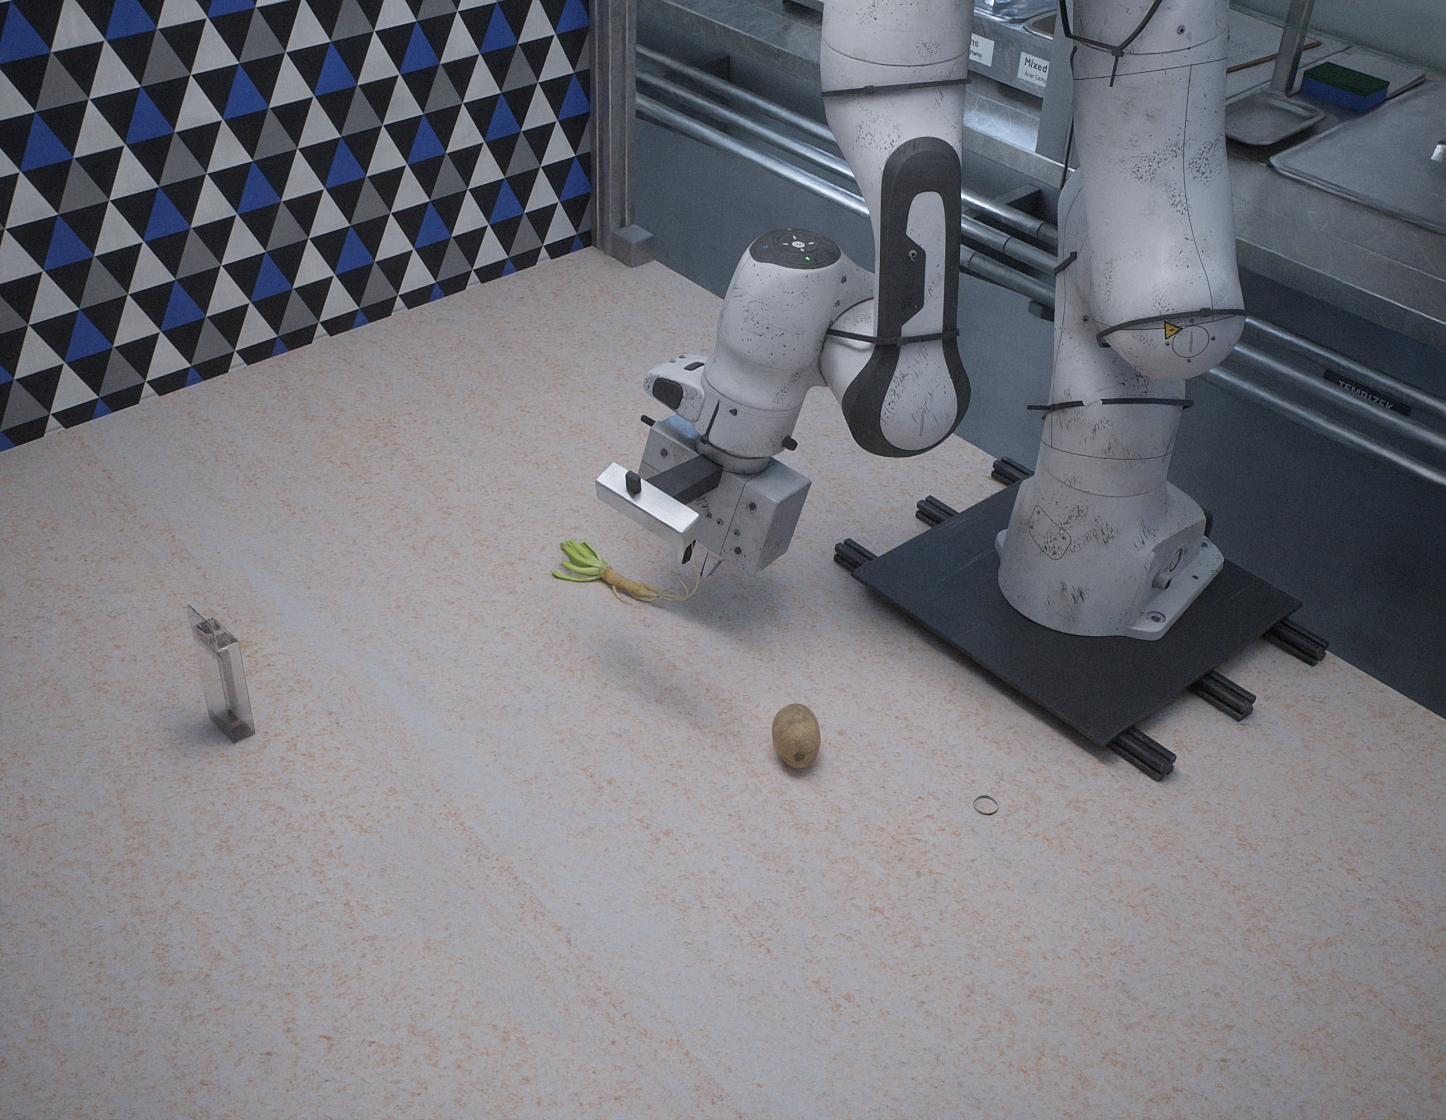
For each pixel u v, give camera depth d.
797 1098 1.109
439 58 1.807
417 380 1.820
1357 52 2.782
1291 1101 1.121
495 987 1.172
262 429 1.731
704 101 2.723
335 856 1.265
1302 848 1.307
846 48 1.189
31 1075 1.102
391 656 1.452
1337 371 2.123
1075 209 1.343
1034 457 2.786
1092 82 1.204
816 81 2.673
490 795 1.322
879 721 1.407
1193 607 1.505
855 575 1.527
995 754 1.380
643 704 1.414
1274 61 2.734
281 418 1.749
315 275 1.834
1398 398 2.073
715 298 1.994
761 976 1.188
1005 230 2.540
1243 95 2.555
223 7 1.613
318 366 1.836
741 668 1.456
